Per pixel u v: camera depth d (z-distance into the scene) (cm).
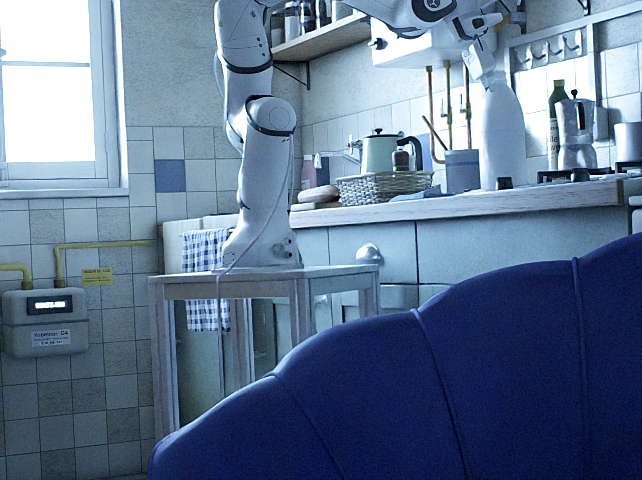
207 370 388.0
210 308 358.8
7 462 397.3
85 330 393.7
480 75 279.8
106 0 427.0
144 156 421.0
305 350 112.9
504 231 233.8
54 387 404.9
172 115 426.8
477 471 108.7
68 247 403.2
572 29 300.5
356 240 290.0
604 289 115.8
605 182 202.5
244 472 100.0
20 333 383.9
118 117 425.7
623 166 236.6
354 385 110.1
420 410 110.1
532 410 110.7
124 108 418.8
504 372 112.9
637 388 108.8
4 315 391.4
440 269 255.9
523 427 110.1
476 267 243.3
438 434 109.4
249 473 100.1
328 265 304.4
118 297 415.7
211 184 432.1
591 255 120.4
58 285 395.7
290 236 264.2
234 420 102.7
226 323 346.7
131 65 420.3
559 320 114.9
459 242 248.7
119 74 422.4
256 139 258.7
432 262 258.8
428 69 351.4
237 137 267.3
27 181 413.0
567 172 262.6
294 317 243.0
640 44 278.5
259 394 105.7
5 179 409.6
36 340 386.1
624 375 109.8
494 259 237.3
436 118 361.5
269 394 105.8
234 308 289.6
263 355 346.8
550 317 115.4
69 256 408.2
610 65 288.4
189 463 99.7
